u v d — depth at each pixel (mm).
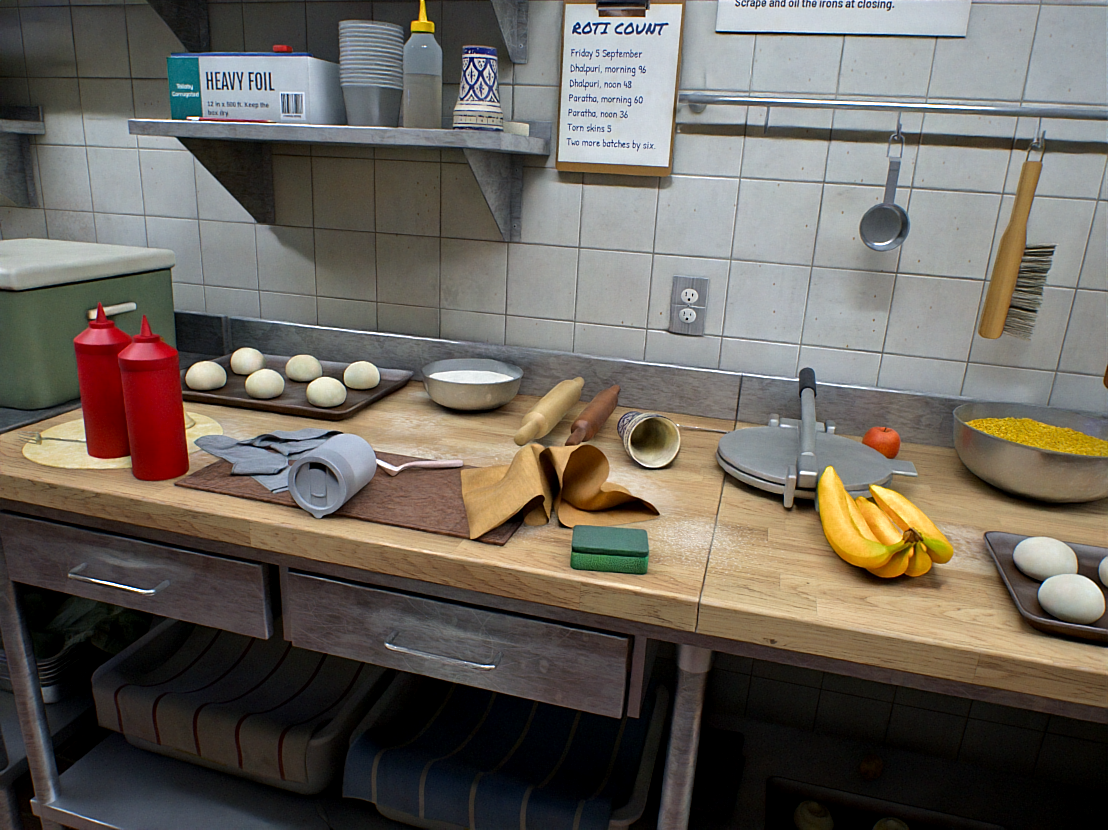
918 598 936
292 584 1085
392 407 1557
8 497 1164
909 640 853
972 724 1658
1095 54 1271
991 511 1203
